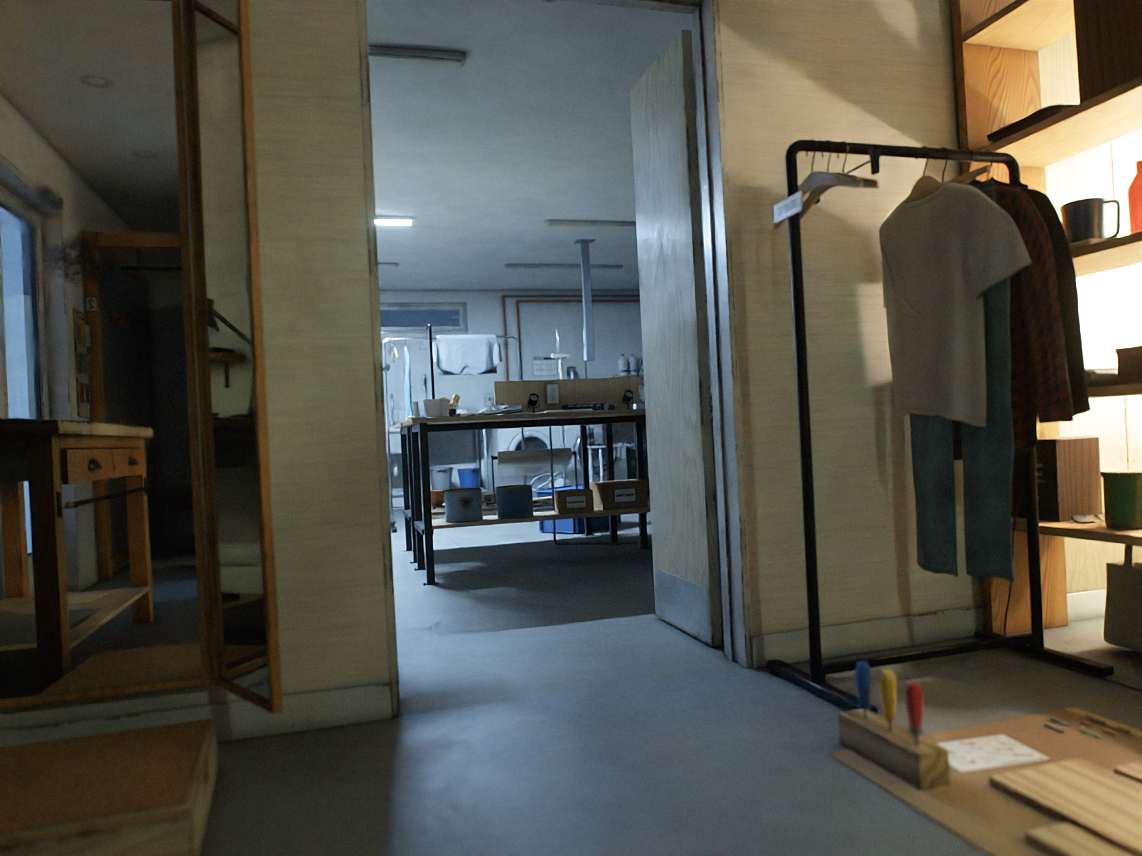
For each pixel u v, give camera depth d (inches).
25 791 59.36
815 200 91.96
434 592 157.98
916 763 63.56
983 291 85.02
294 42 85.36
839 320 102.85
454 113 168.17
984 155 94.38
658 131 116.90
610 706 87.20
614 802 64.41
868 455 103.75
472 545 225.12
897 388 99.57
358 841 59.96
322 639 85.36
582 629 122.26
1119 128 95.50
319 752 77.93
